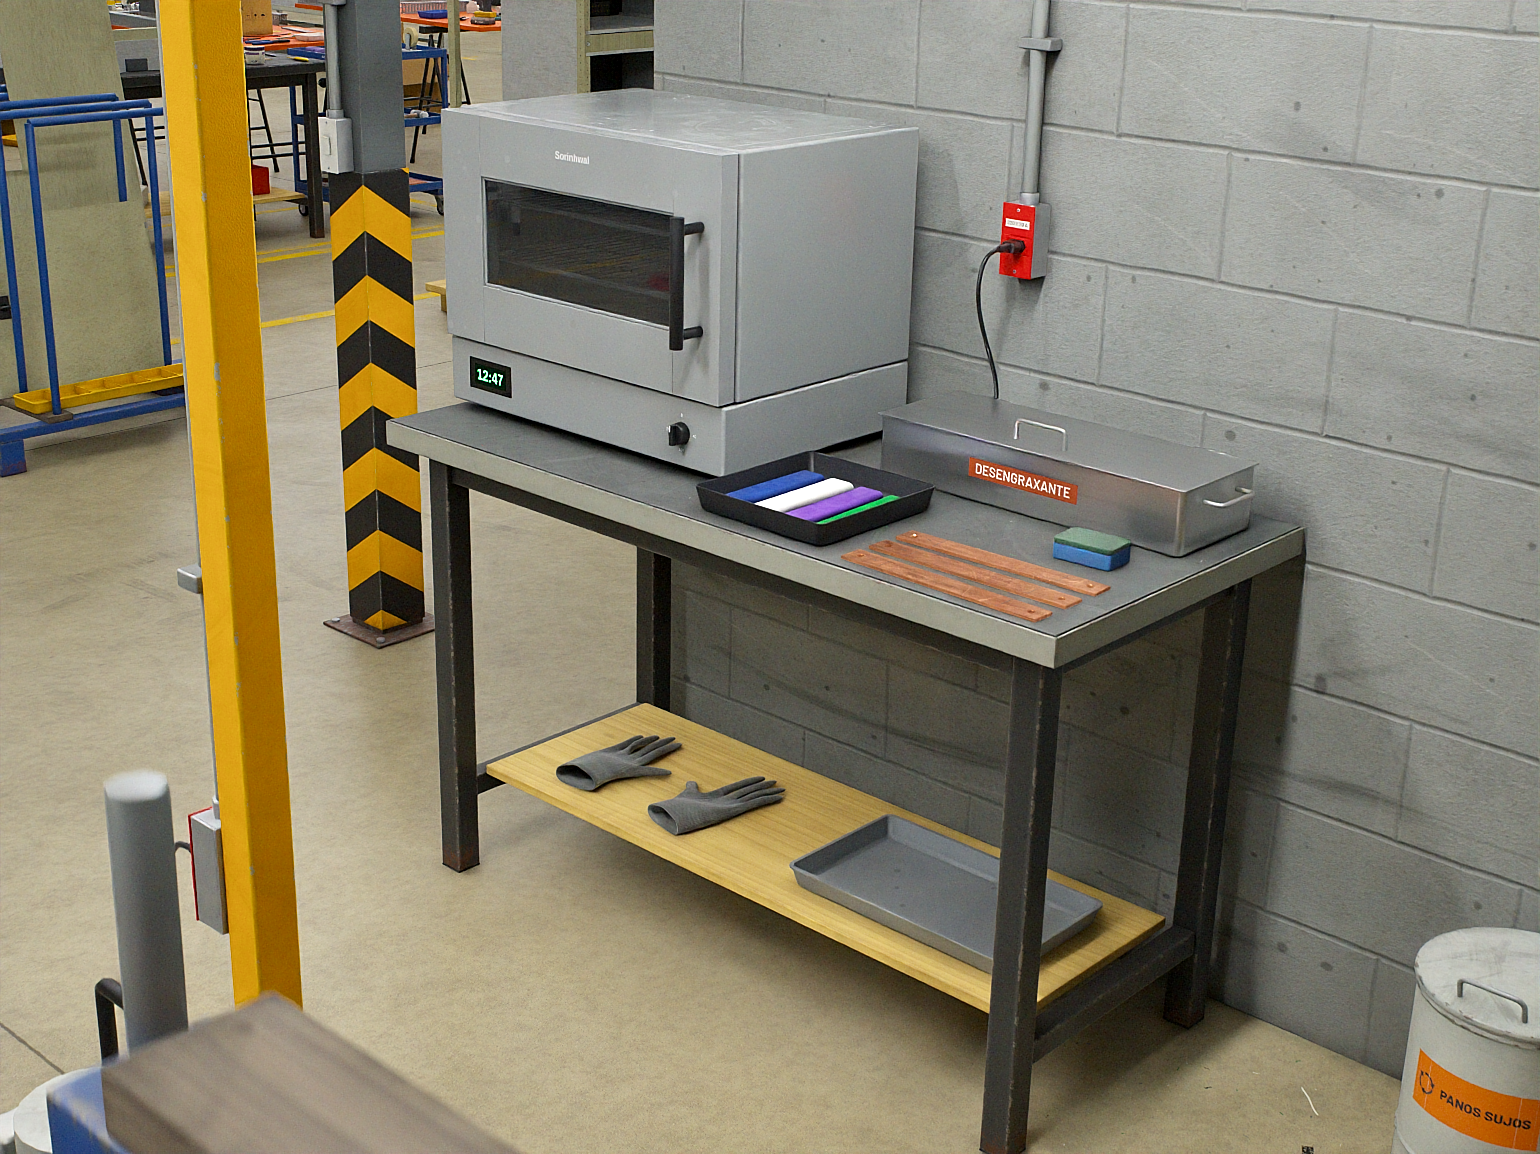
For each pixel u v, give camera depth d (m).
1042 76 3.203
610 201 3.202
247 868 1.946
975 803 3.691
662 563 3.983
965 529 3.032
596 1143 3.016
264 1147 0.460
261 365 1.810
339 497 5.856
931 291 3.483
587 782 3.697
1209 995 3.433
